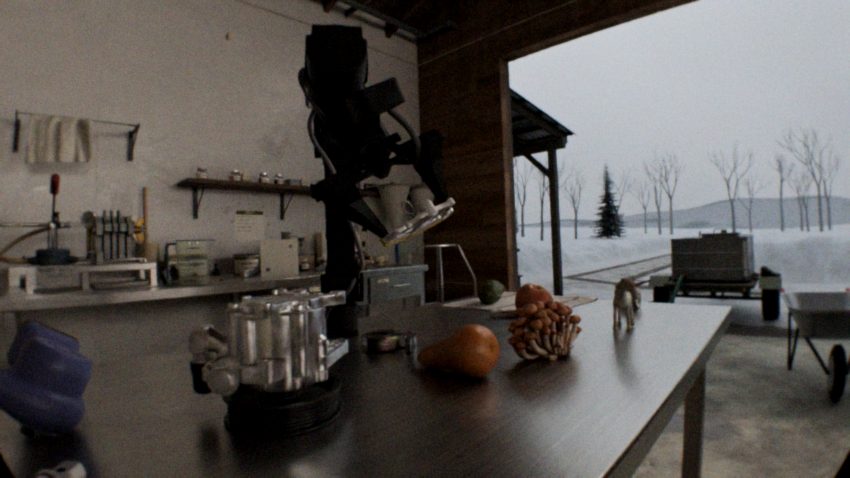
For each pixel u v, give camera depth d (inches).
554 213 218.06
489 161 122.48
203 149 90.85
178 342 84.74
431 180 18.97
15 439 12.17
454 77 132.06
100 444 13.12
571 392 18.01
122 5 78.44
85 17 73.25
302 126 109.70
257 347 15.11
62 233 70.37
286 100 106.59
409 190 130.30
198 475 11.69
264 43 102.55
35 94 67.13
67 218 71.11
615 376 19.68
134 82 80.51
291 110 107.53
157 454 12.82
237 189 94.72
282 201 104.23
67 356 13.38
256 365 14.81
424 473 12.02
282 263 82.57
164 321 83.01
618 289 28.63
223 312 92.28
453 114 132.28
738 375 104.32
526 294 33.12
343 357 25.08
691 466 33.79
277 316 15.20
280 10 106.06
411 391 19.04
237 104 97.01
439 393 18.67
